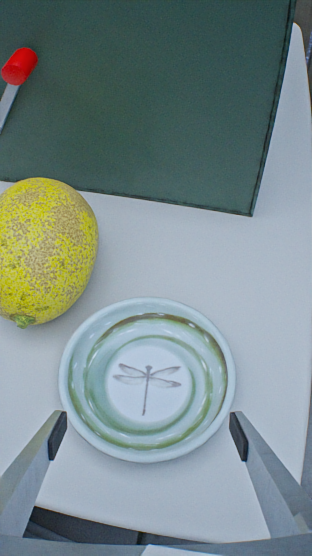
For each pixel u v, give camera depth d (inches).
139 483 9.48
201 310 11.71
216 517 9.01
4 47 9.89
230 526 8.89
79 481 9.51
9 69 9.44
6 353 11.16
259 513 9.01
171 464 9.70
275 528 4.57
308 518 3.77
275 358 10.97
